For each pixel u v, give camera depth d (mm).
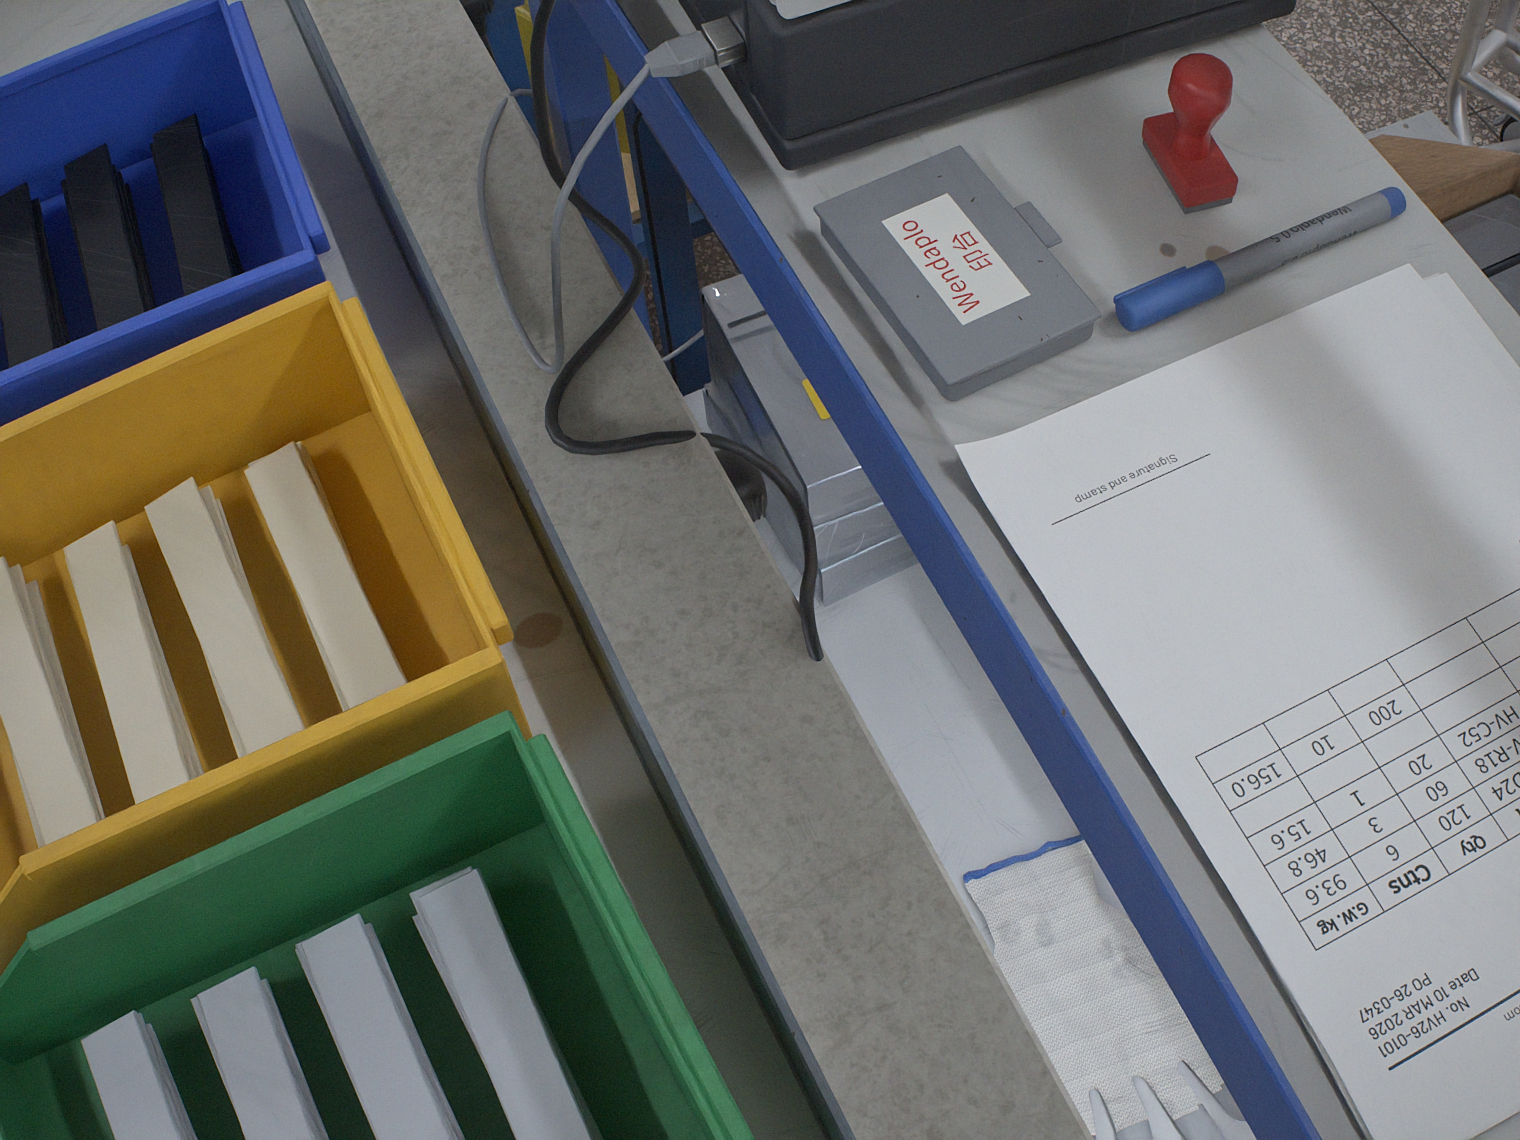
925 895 766
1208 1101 1053
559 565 612
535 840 591
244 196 745
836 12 674
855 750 802
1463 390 665
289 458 649
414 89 1029
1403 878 571
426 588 642
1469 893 567
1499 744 592
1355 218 701
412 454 583
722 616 840
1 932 542
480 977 543
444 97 1024
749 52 717
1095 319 679
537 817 589
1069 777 598
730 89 773
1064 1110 715
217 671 610
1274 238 695
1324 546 635
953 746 1184
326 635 614
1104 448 663
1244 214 719
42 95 710
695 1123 541
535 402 908
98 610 625
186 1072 558
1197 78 677
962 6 693
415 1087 526
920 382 687
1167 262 709
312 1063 558
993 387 684
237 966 576
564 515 873
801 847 781
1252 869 578
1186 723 606
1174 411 669
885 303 689
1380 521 639
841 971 752
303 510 638
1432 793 585
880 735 1192
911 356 694
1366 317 685
